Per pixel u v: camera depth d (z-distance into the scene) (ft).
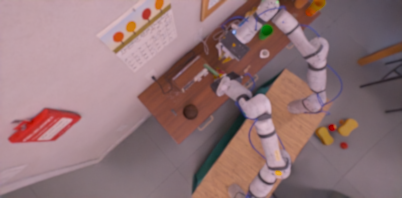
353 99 7.503
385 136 7.307
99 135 5.124
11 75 1.913
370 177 7.096
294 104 4.857
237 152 5.059
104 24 2.266
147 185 7.042
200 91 4.801
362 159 7.183
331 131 7.328
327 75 7.637
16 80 1.993
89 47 2.380
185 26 3.777
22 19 1.594
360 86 7.521
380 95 7.527
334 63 7.708
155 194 6.999
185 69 4.366
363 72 7.658
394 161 7.184
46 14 1.688
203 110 4.733
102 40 2.421
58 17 1.787
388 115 7.418
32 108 2.479
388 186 7.064
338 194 6.729
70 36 2.050
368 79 7.618
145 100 4.766
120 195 6.991
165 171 7.111
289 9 5.117
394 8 8.026
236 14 5.093
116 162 7.154
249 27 3.154
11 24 1.576
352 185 7.052
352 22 7.959
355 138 7.291
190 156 7.187
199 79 4.644
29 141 2.770
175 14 3.191
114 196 6.985
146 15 2.653
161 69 4.601
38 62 2.009
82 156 5.465
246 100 2.894
